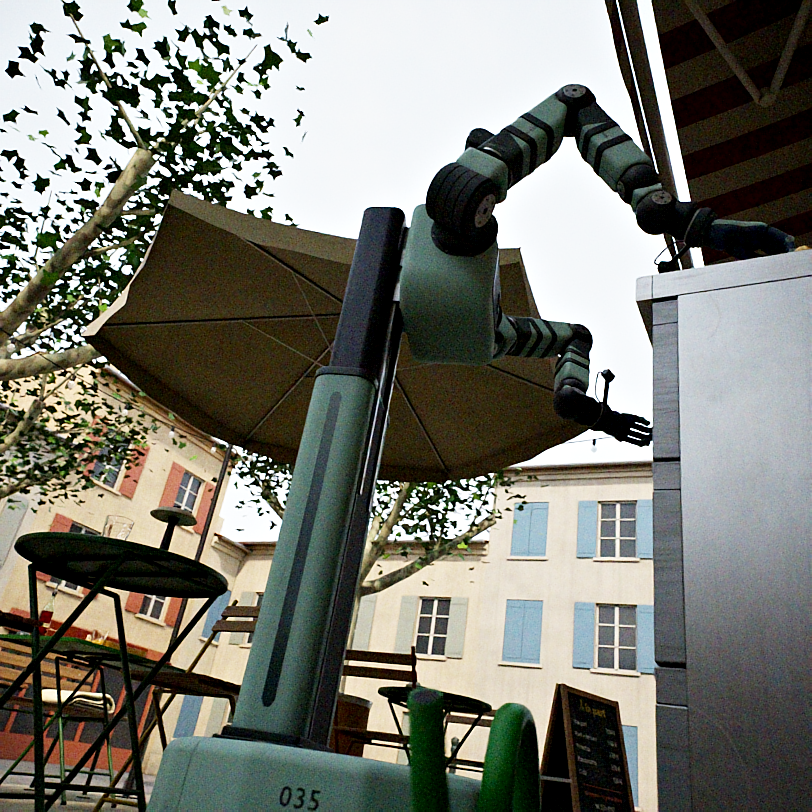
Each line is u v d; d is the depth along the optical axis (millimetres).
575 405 1569
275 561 1168
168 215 2971
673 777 767
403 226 1502
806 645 770
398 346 1490
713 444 906
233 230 2818
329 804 857
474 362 1492
